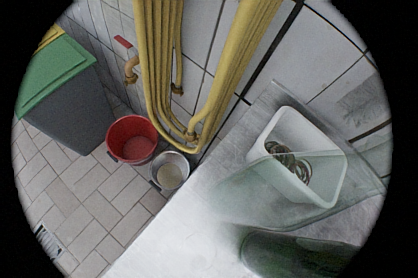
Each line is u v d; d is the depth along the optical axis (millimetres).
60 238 845
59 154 1020
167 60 448
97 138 1020
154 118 626
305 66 280
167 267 231
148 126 1027
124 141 1109
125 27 536
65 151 1036
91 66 625
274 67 321
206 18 335
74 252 836
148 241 239
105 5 509
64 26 923
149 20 291
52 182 949
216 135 667
